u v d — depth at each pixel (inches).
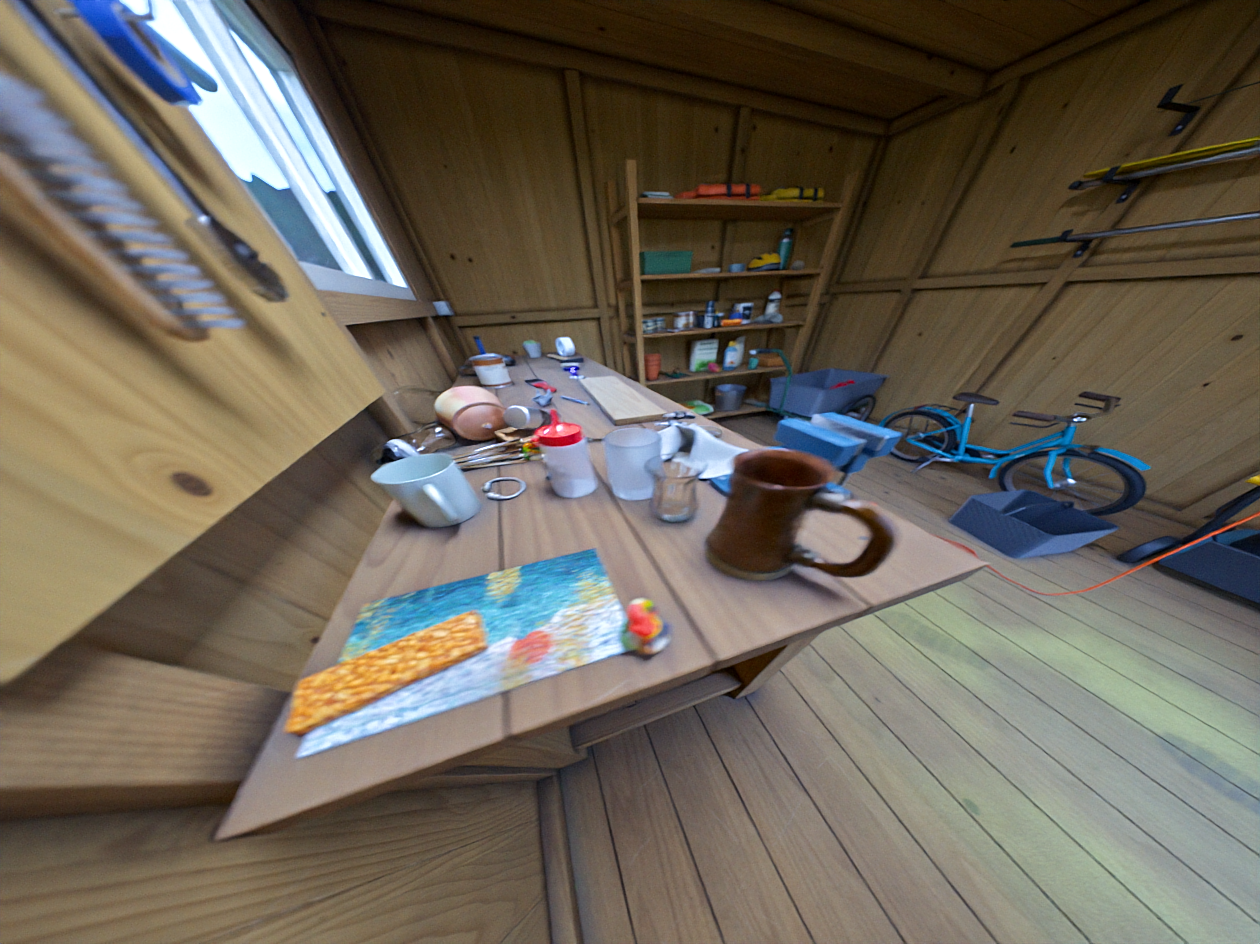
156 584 8.22
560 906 21.66
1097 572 46.46
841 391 82.60
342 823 10.53
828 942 21.10
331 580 13.70
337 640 10.13
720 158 68.03
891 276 82.33
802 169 73.83
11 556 4.97
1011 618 40.74
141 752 5.95
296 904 8.61
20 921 5.13
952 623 40.52
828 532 13.56
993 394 72.06
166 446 7.54
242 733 7.53
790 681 35.38
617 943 21.44
